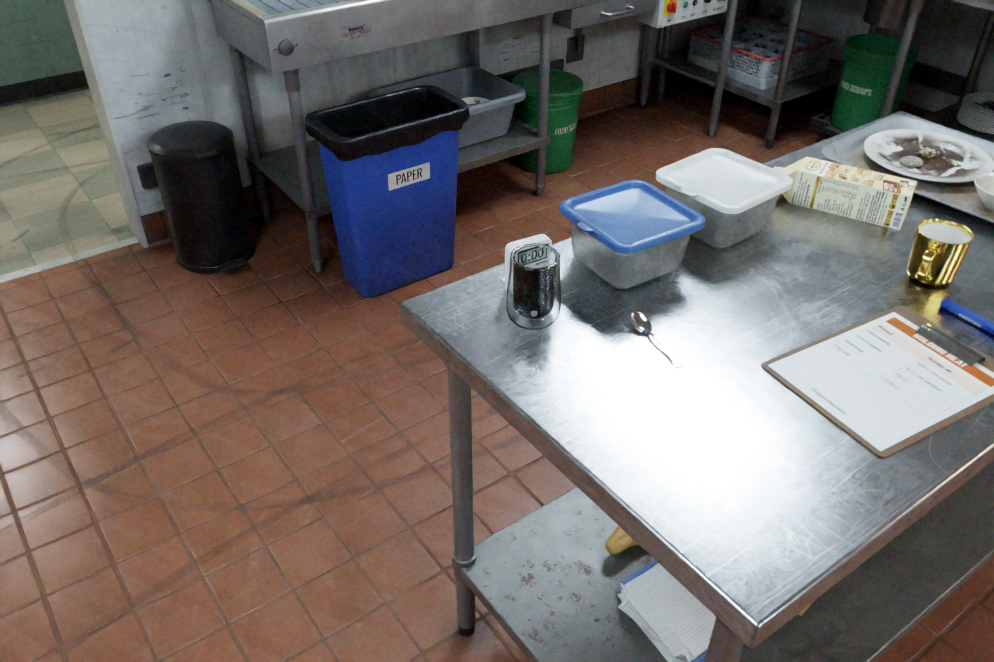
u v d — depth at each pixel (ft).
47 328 9.350
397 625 6.369
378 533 7.068
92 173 12.399
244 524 7.142
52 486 7.480
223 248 10.127
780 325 4.441
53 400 8.393
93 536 7.035
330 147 8.557
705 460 3.650
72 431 8.039
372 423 8.149
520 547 5.912
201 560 6.844
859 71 12.028
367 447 7.890
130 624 6.365
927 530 6.046
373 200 9.090
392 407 8.329
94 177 12.296
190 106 10.206
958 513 6.174
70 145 13.177
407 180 9.218
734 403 3.946
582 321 4.463
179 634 6.301
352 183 8.860
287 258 10.539
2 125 13.779
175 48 9.773
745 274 4.834
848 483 3.545
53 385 8.577
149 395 8.461
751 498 3.477
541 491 7.451
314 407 8.323
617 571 5.752
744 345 4.302
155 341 9.174
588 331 4.392
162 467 7.668
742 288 4.719
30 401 8.382
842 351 4.241
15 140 13.315
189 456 7.780
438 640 6.268
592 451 3.691
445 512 7.253
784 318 4.491
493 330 4.397
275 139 11.076
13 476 7.575
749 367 4.160
